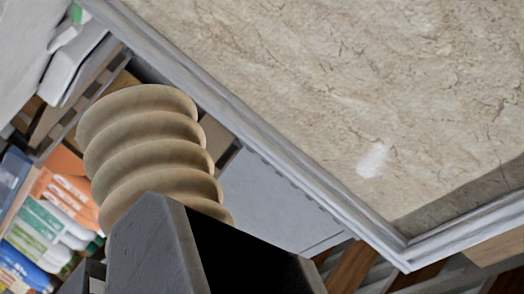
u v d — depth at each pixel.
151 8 0.999
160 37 1.024
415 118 0.893
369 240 1.051
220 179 3.520
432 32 0.798
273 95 0.993
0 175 3.164
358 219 1.038
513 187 0.886
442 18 0.780
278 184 3.301
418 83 0.855
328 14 0.854
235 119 1.026
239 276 0.173
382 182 0.999
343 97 0.930
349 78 0.904
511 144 0.845
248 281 0.174
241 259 0.171
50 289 4.240
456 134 0.877
